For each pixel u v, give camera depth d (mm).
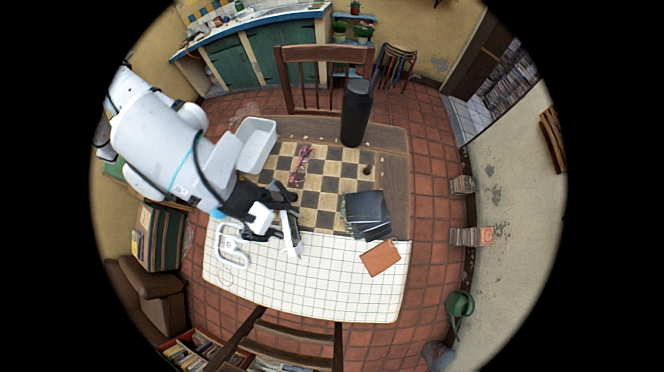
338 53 433
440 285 930
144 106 78
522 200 492
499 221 686
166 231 874
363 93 274
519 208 511
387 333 836
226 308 914
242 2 711
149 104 84
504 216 644
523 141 474
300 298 352
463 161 1207
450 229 1068
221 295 951
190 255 1052
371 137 489
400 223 406
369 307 338
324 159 470
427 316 850
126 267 442
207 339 701
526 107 383
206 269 371
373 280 362
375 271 360
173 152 120
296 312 339
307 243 399
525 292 256
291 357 279
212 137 1431
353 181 447
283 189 290
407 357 714
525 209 456
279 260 386
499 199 718
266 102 1529
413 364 667
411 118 1410
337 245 396
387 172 452
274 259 387
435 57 1156
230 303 933
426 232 1080
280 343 827
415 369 634
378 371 684
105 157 157
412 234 1083
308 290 359
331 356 782
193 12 587
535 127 344
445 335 742
